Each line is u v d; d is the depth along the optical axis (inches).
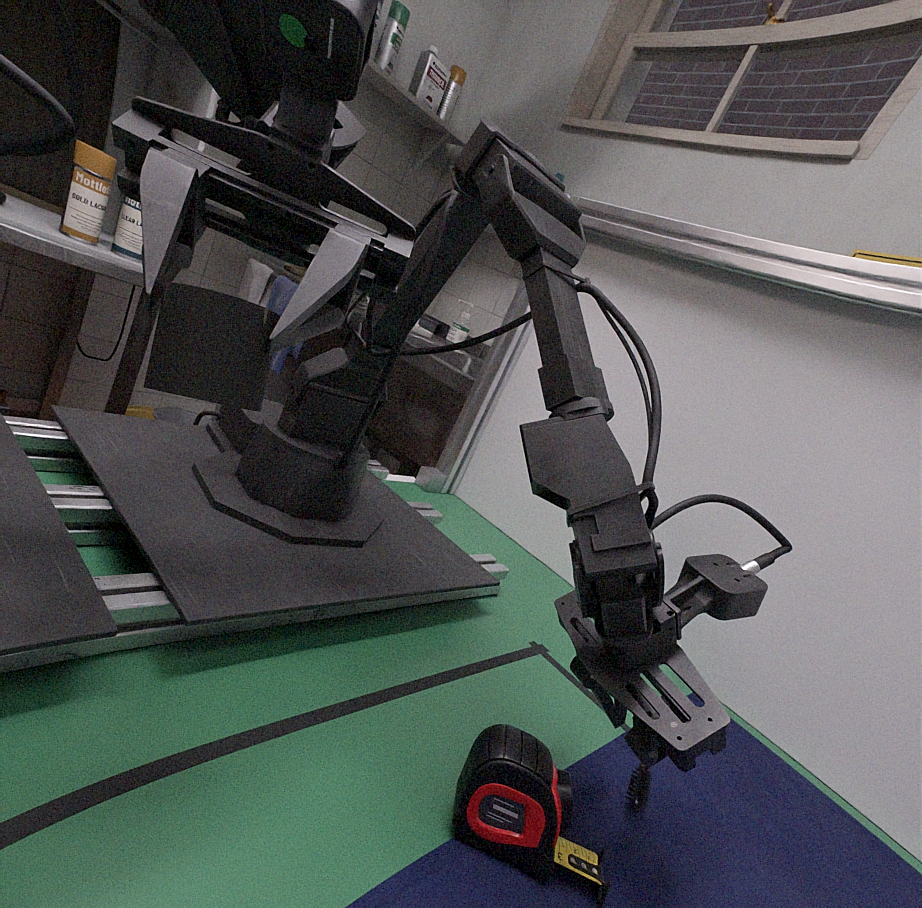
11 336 71.58
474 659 24.64
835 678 28.37
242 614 18.14
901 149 58.89
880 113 63.89
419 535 29.33
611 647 17.05
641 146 75.49
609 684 16.72
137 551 21.91
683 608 17.22
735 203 67.27
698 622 32.28
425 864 15.24
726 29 74.82
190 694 16.95
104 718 15.34
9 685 15.37
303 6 11.09
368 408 20.75
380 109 86.83
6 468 20.31
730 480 31.96
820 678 28.71
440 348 20.92
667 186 72.63
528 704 23.39
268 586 19.95
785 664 29.60
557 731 22.62
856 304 29.27
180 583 18.23
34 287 70.73
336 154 15.96
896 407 27.95
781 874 21.34
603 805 20.01
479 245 91.31
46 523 18.40
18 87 58.94
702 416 33.22
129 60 61.42
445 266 22.39
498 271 88.32
